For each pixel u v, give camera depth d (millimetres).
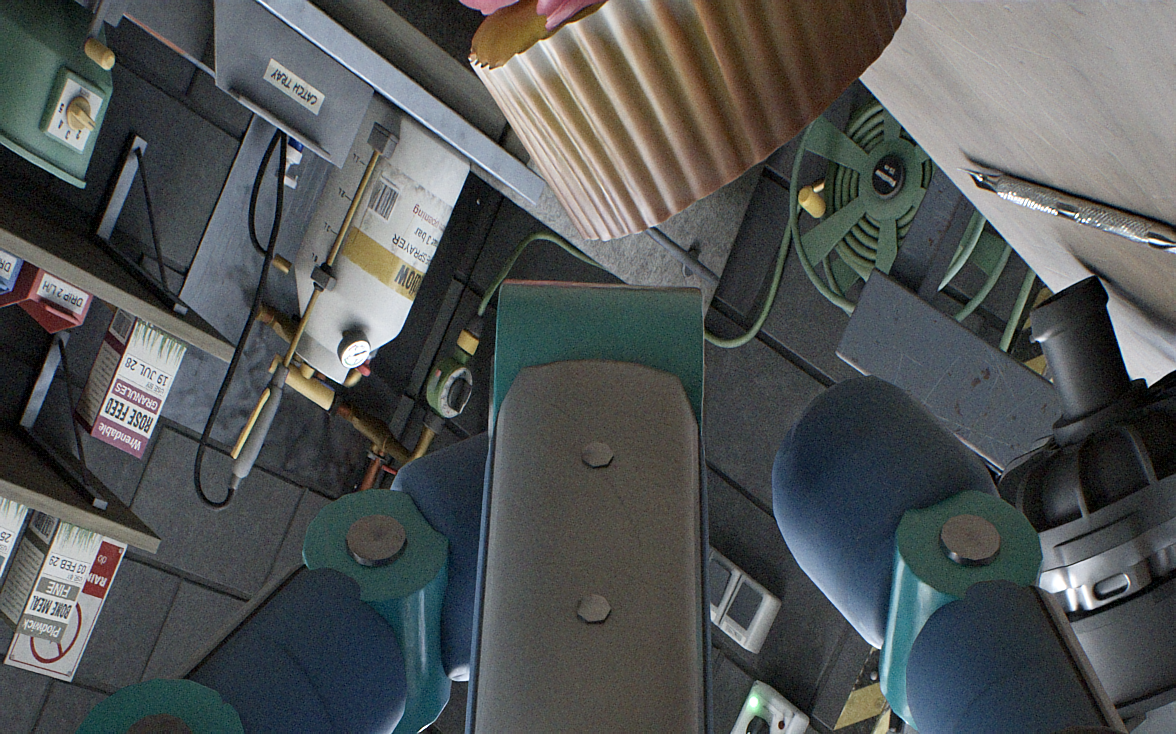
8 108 2516
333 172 3011
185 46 2948
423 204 2977
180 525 3746
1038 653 185
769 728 3530
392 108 2952
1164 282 542
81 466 3301
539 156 310
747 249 3721
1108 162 451
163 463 3655
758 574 3638
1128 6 332
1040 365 3403
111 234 3373
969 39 430
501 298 152
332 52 2640
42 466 3285
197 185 3455
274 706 181
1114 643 589
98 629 3704
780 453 210
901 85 532
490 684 129
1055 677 183
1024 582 191
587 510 137
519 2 301
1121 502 578
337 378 3058
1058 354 602
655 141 293
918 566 192
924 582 191
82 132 2574
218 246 3536
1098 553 582
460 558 194
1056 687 182
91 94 2561
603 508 137
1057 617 190
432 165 2964
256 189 3027
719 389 3720
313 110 2741
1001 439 1590
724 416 3708
